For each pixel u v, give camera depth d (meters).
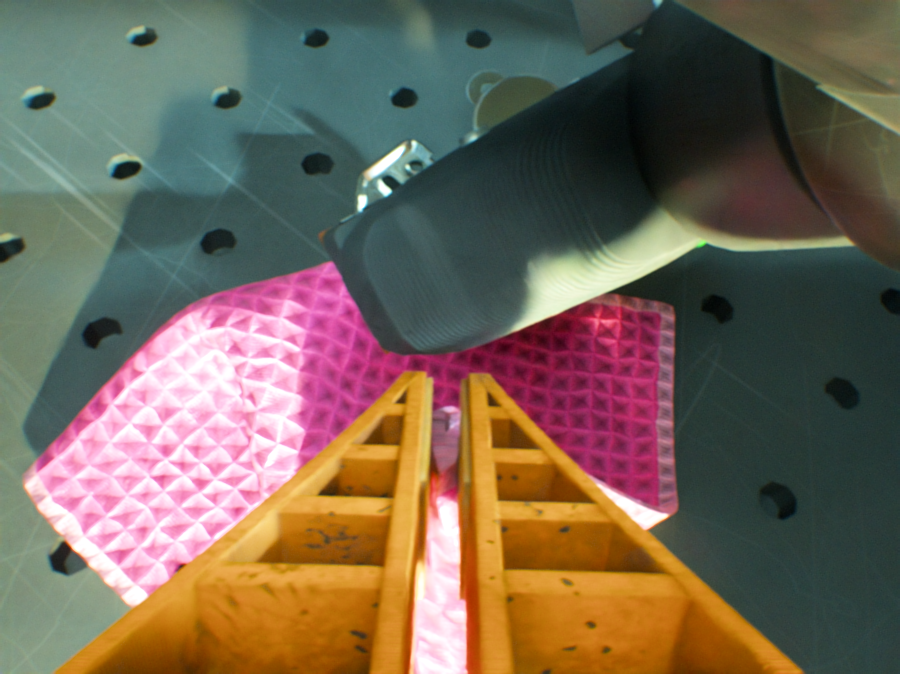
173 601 0.072
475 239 0.116
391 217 0.117
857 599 0.220
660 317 0.259
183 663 0.076
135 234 0.259
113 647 0.066
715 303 0.273
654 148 0.112
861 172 0.077
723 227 0.113
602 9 0.123
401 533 0.083
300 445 0.200
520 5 0.337
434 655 0.139
